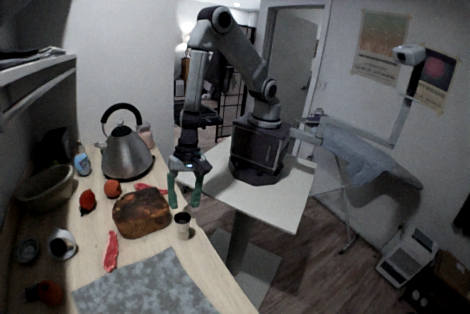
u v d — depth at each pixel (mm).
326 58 1667
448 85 813
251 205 657
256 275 1304
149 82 937
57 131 736
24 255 331
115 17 672
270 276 1302
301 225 1787
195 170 482
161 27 815
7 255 295
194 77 399
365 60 1342
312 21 2603
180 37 4709
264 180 741
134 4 683
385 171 1110
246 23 5058
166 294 381
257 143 703
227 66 2399
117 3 639
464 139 785
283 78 2724
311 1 1554
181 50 4930
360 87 1460
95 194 617
